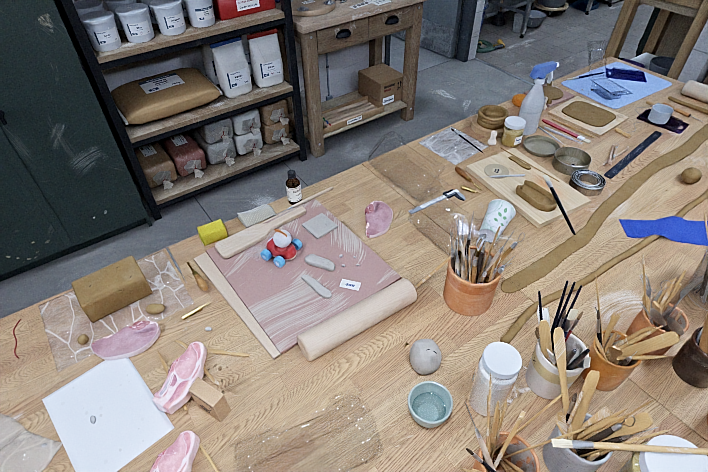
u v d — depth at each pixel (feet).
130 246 7.930
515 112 5.881
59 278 7.426
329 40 8.296
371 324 3.450
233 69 7.865
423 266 4.003
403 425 3.002
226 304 3.737
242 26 7.305
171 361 3.368
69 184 6.956
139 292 3.706
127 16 6.432
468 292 3.413
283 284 3.794
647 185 4.766
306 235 4.210
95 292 3.534
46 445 2.924
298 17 8.029
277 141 9.424
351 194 4.734
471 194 4.703
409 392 2.943
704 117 5.723
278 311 3.597
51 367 3.347
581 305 3.675
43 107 6.175
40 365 3.360
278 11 7.598
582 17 15.497
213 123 8.398
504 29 14.829
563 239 4.215
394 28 9.003
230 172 8.781
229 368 3.319
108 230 7.772
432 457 2.855
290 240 3.871
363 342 3.459
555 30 14.703
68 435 2.985
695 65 8.866
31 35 5.658
